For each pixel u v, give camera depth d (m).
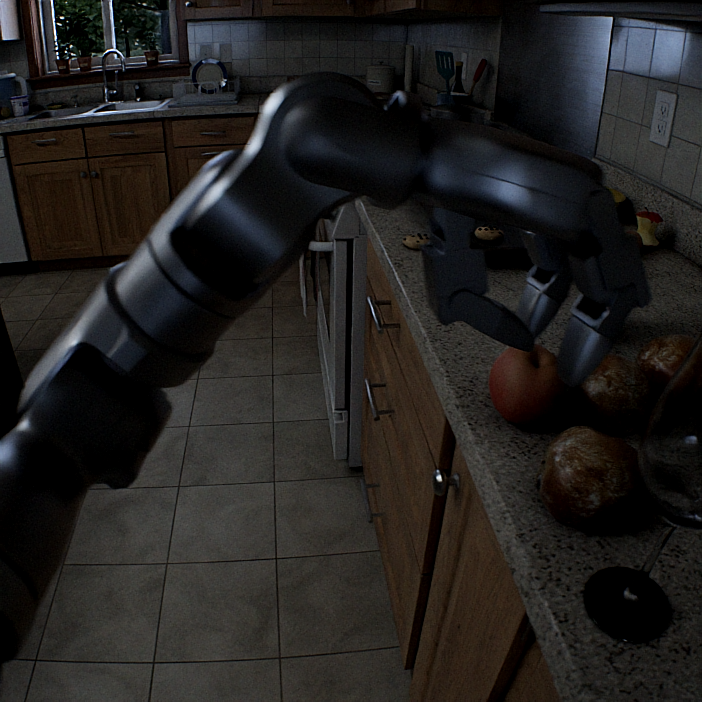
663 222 1.079
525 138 0.226
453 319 0.273
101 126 2.732
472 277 0.262
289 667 1.216
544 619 0.383
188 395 2.144
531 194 0.221
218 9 2.746
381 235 1.051
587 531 0.444
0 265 3.106
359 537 1.568
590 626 0.365
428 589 0.963
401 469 1.073
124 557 1.471
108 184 2.898
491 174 0.221
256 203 0.224
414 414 0.939
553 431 0.560
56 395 0.253
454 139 0.224
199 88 2.772
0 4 2.570
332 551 1.523
